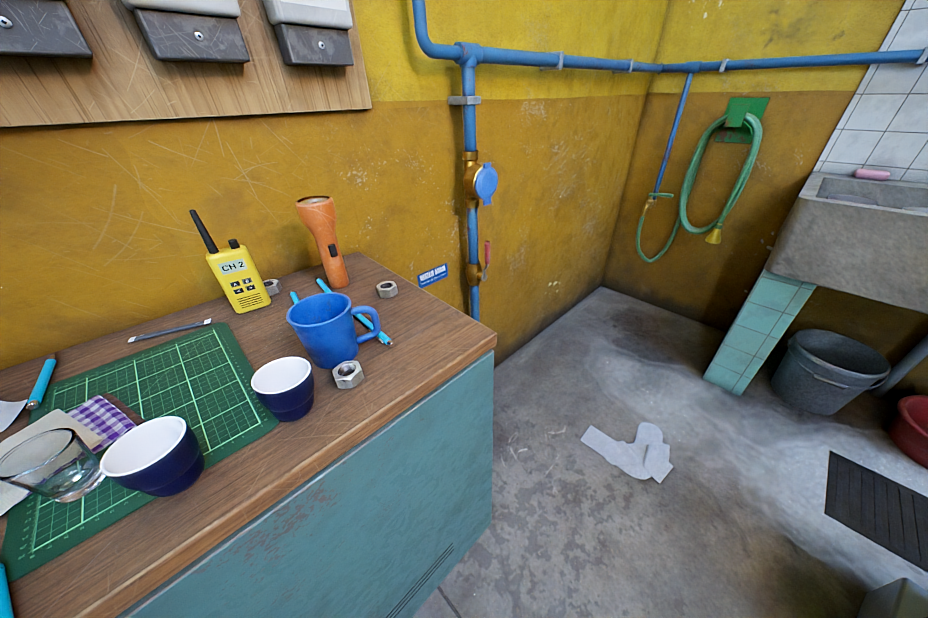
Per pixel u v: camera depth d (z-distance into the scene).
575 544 0.948
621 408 1.349
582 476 1.115
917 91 1.043
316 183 0.667
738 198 1.484
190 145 0.513
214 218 0.571
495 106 0.925
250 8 0.490
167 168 0.505
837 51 1.125
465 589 0.866
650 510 1.022
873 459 1.150
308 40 0.522
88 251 0.480
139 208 0.500
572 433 1.254
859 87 1.119
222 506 0.306
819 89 1.188
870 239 0.918
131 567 0.267
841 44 1.113
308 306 0.459
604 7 1.093
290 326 0.541
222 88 0.503
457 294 1.137
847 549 0.929
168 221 0.530
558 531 0.977
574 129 1.250
